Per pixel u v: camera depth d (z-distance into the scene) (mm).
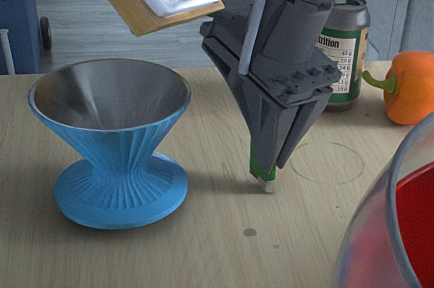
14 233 478
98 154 456
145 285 453
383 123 693
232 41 478
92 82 504
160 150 594
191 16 532
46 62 2554
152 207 494
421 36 2203
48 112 459
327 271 489
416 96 662
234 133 635
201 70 739
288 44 471
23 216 495
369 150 643
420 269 328
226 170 581
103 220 477
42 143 578
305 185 579
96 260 466
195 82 713
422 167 317
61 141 584
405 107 669
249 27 452
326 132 661
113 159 463
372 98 738
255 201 549
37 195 518
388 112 680
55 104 474
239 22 498
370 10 2609
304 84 482
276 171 591
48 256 463
